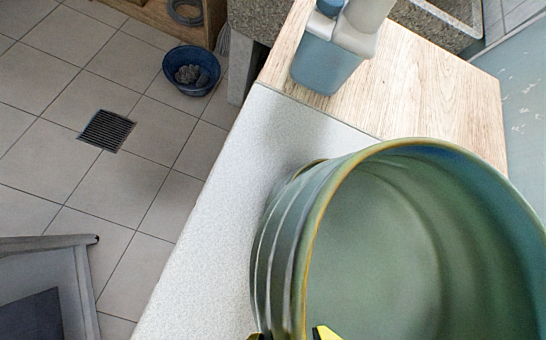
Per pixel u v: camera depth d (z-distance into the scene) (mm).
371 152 76
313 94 326
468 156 85
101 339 827
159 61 1239
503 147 405
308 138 300
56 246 673
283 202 91
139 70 1192
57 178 946
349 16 238
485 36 551
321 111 319
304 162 288
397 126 351
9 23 1090
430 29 555
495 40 519
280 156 281
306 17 374
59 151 978
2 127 950
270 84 311
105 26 1218
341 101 336
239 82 1056
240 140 273
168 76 1101
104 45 1185
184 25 1213
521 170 375
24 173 921
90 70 1123
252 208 252
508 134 417
